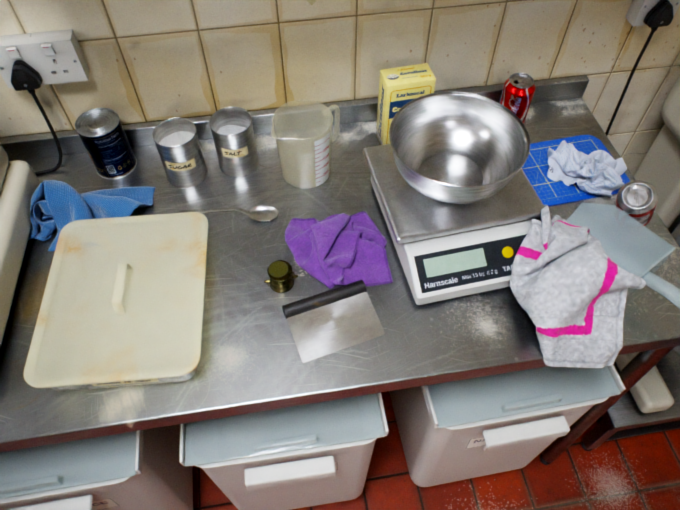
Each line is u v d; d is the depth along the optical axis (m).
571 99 1.321
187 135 1.132
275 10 1.054
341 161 1.201
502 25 1.161
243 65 1.137
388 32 1.130
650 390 1.503
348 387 0.898
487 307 0.985
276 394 0.891
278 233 1.084
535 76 1.282
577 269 0.889
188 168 1.117
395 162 0.977
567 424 1.153
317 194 1.144
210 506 1.634
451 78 1.249
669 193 1.384
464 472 1.489
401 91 1.100
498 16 1.142
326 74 1.187
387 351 0.935
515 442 1.143
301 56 1.142
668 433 1.755
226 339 0.949
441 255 0.968
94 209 1.087
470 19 1.137
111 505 1.184
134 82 1.128
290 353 0.933
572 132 1.253
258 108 1.229
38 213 1.076
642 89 1.369
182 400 0.885
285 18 1.070
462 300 0.993
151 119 1.206
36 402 0.884
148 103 1.173
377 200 1.134
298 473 1.097
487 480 1.673
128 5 1.002
